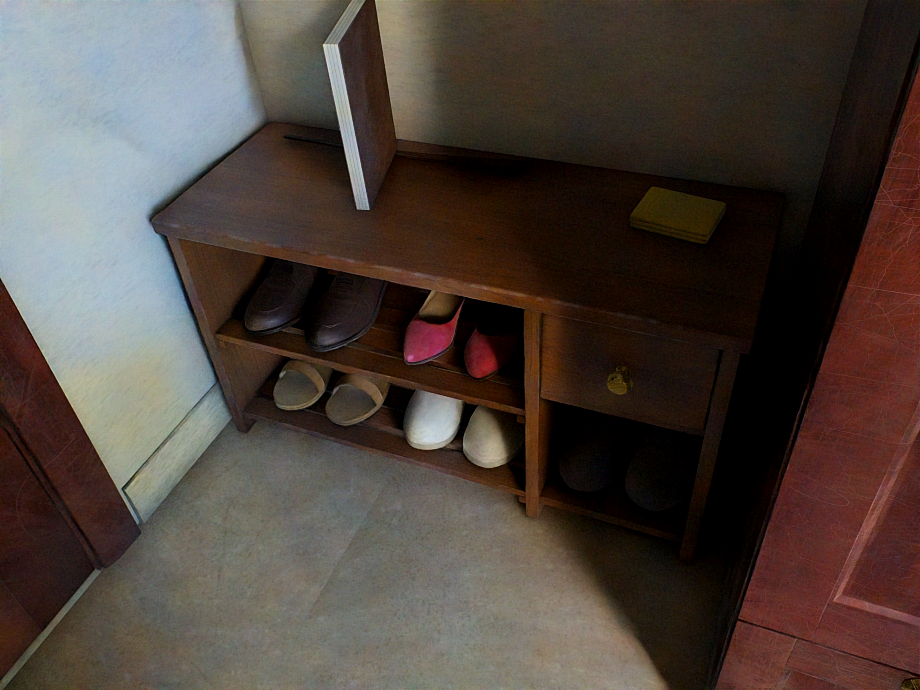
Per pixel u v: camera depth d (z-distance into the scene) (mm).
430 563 1254
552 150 1258
